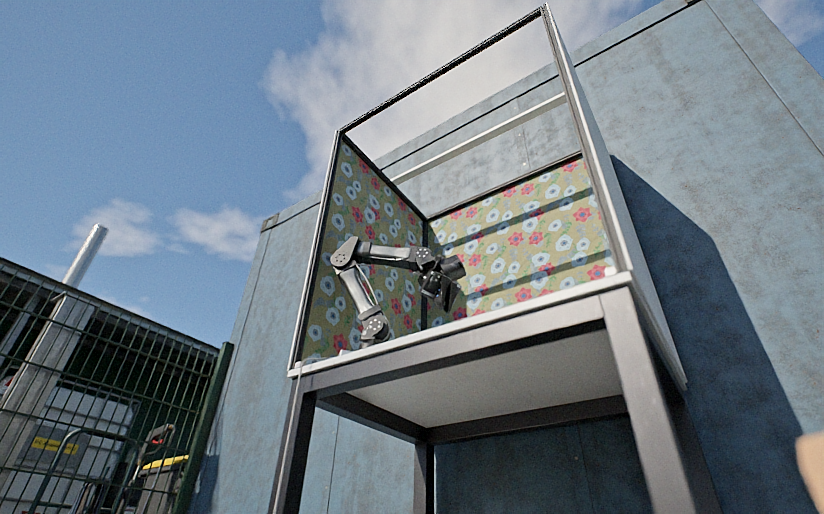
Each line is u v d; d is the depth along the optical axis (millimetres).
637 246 1243
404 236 1922
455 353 896
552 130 2024
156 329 4037
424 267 1325
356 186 1721
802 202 1282
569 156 1799
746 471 1062
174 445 5196
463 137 2392
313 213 2934
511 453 1404
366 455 1721
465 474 1456
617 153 1749
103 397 4753
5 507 3012
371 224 1726
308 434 1070
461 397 1249
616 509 1173
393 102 1601
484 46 1434
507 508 1329
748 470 1061
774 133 1429
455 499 1434
